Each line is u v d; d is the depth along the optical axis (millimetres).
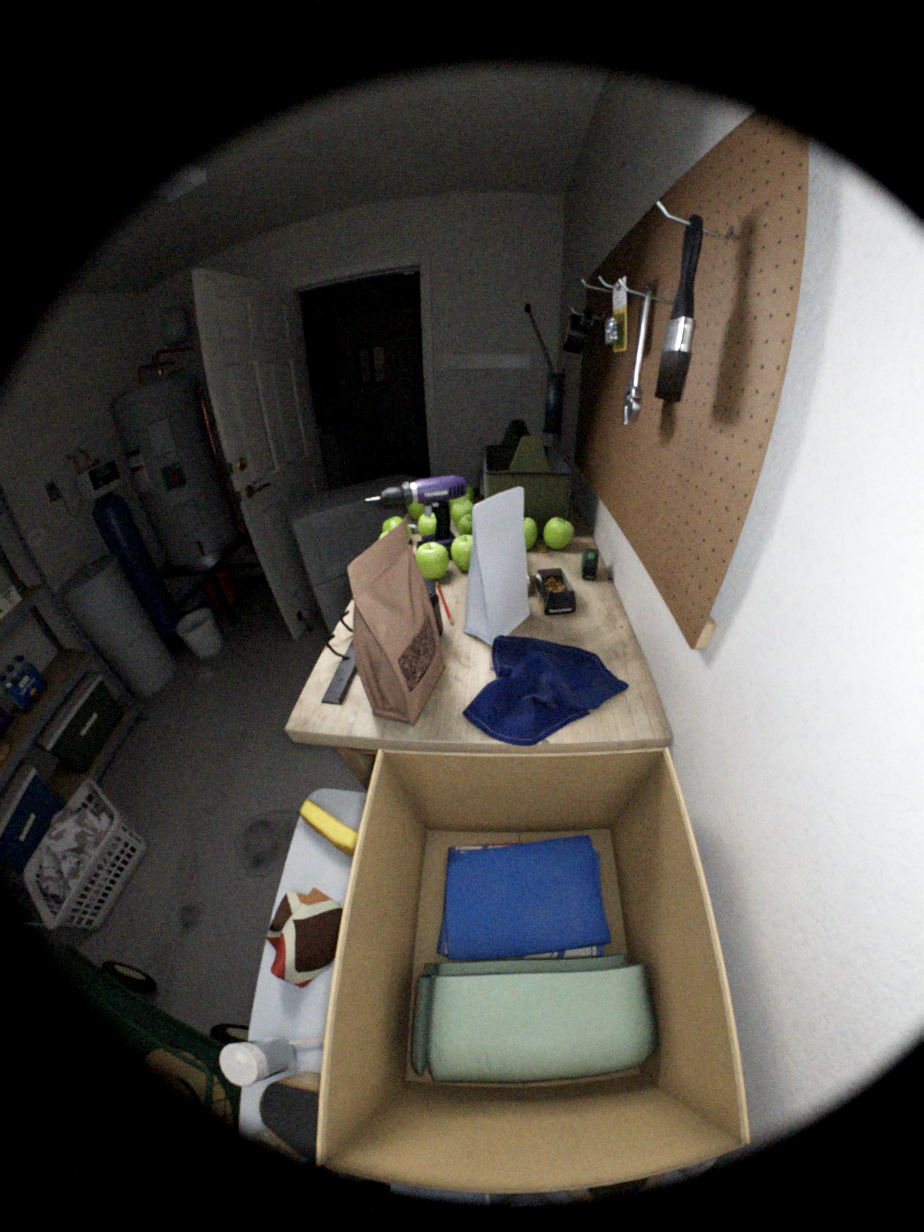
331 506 1565
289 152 423
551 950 345
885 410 137
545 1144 102
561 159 701
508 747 498
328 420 3634
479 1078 189
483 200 1025
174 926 667
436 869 447
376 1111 130
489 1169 71
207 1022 456
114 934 533
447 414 1843
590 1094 184
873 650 175
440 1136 108
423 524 919
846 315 138
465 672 595
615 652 642
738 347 252
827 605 221
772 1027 160
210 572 1729
